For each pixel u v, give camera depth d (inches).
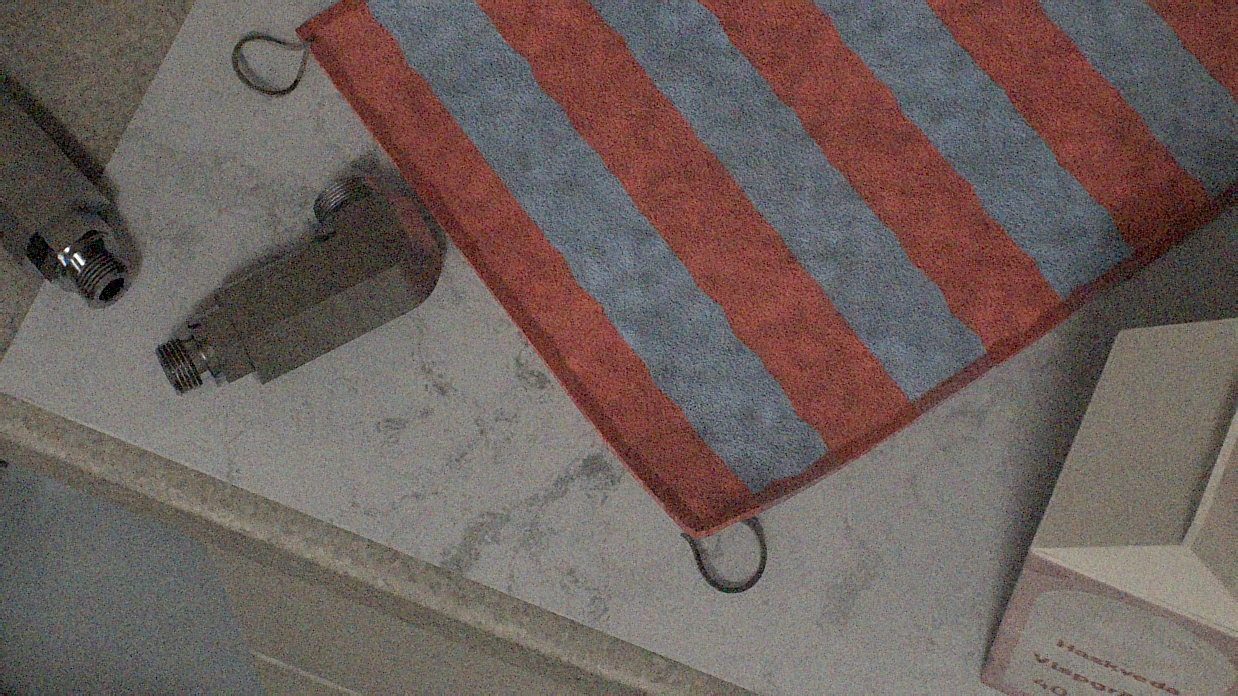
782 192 29.87
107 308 29.55
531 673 31.97
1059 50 30.47
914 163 29.98
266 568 32.53
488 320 29.47
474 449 28.93
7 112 29.57
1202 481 23.07
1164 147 29.98
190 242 29.84
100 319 29.51
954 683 27.96
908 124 30.16
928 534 28.55
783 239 29.64
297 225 29.90
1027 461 28.84
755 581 28.31
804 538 28.54
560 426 29.02
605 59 30.47
